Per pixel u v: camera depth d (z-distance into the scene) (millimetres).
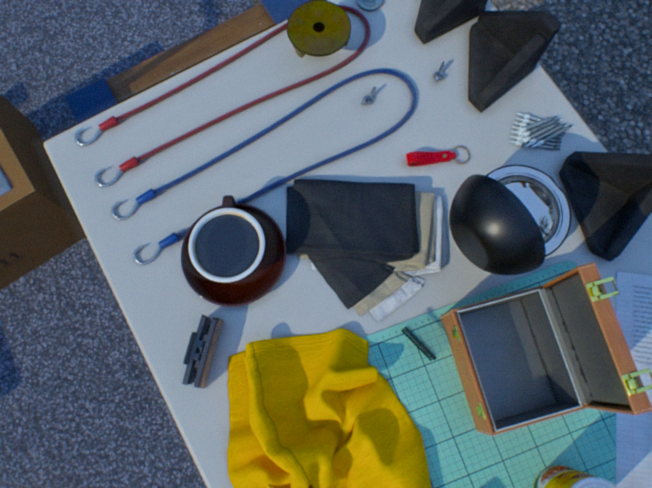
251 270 712
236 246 728
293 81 866
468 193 662
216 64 875
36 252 1478
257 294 759
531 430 727
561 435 725
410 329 762
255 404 683
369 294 769
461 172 825
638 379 553
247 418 731
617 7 1767
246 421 729
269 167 828
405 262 773
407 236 768
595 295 572
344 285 772
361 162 830
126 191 820
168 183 812
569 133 841
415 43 883
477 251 671
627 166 735
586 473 653
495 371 741
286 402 726
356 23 894
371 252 764
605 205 789
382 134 833
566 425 728
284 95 860
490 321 758
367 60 875
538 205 796
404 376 745
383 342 757
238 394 739
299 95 860
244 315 771
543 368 742
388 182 821
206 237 731
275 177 824
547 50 1726
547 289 700
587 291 579
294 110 845
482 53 855
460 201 671
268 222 787
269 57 878
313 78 859
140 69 1581
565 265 784
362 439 689
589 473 712
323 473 664
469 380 696
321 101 857
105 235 802
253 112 852
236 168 828
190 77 869
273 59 877
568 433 725
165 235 801
